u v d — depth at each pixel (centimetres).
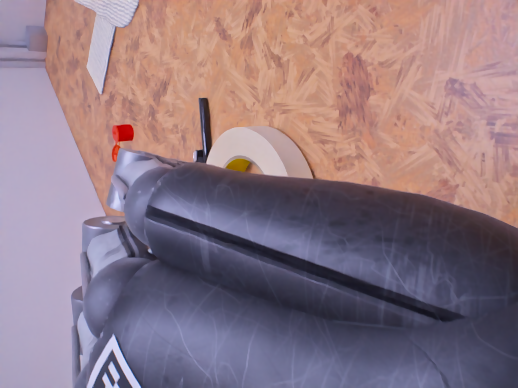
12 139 76.8
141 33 53.6
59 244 67.3
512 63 21.3
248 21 37.0
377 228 5.7
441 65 24.2
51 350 56.8
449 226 5.6
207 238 6.6
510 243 5.3
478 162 23.4
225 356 6.0
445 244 5.3
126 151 10.3
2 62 86.8
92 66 68.0
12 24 85.8
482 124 22.9
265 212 6.3
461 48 23.2
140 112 57.2
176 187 7.1
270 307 6.1
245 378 5.8
